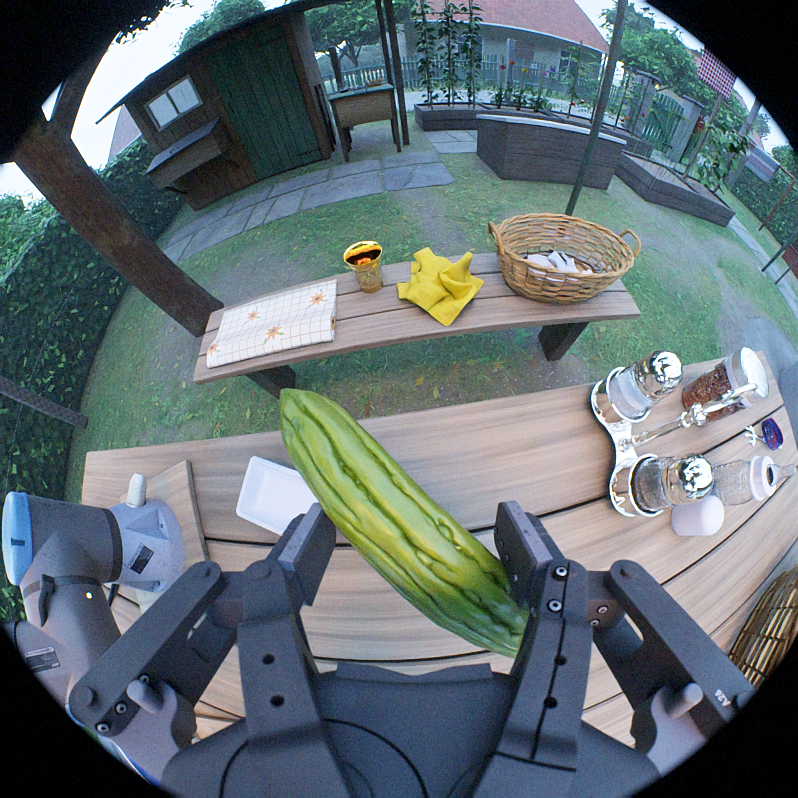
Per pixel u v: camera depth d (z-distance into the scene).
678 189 1.361
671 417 0.238
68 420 1.115
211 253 1.794
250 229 1.834
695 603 0.142
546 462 0.245
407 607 0.207
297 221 1.740
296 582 0.065
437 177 1.807
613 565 0.052
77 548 0.105
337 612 0.209
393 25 0.947
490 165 1.828
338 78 2.026
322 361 1.194
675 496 0.133
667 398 0.247
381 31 1.337
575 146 1.345
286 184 2.135
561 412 0.262
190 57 0.706
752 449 0.189
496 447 0.257
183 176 1.906
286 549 0.070
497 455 0.254
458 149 2.089
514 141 1.400
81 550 0.108
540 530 0.080
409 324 0.687
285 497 0.249
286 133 1.884
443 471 0.254
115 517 0.172
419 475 0.255
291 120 1.759
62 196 0.326
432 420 0.275
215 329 0.788
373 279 0.695
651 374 0.164
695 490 0.117
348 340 0.689
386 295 0.736
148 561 0.180
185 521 0.244
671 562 0.174
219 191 2.285
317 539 0.083
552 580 0.053
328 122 2.253
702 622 0.125
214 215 2.173
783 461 0.159
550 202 1.575
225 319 0.789
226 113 1.448
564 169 1.572
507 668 0.167
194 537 0.236
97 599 0.093
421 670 0.177
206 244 1.894
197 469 0.281
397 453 0.266
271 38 0.856
